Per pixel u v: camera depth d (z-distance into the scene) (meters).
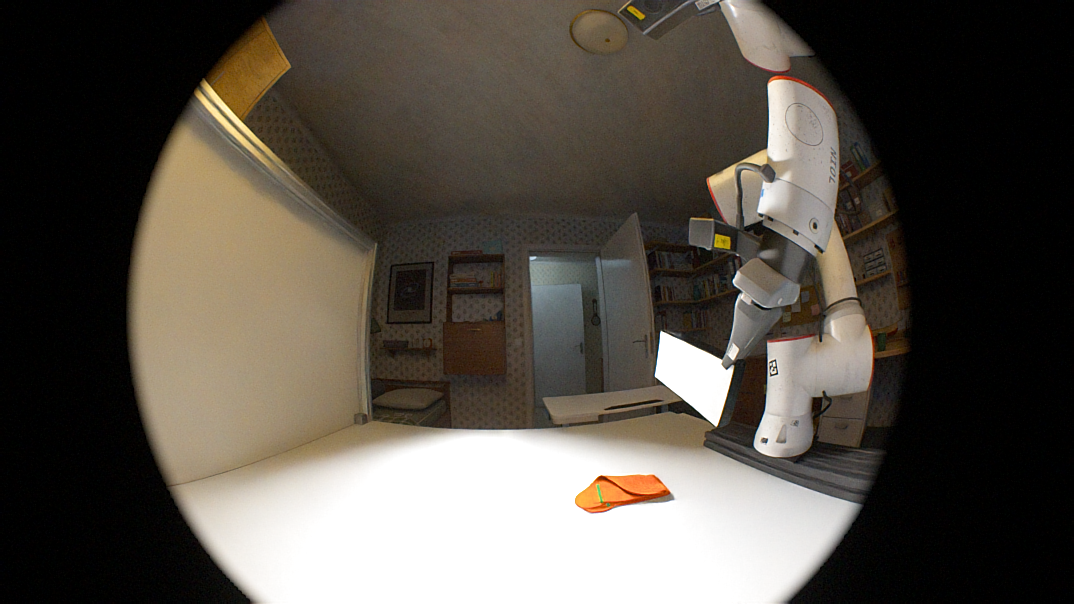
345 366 0.693
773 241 0.117
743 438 0.333
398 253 2.571
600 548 0.207
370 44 0.538
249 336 0.304
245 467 0.193
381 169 1.669
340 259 0.674
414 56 0.727
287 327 0.437
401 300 2.477
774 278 0.115
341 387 0.655
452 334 2.168
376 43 0.548
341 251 0.676
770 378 0.276
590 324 4.160
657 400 0.999
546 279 4.246
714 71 0.594
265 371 0.344
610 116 1.253
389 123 1.202
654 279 2.642
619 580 0.140
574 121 1.343
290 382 0.427
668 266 2.447
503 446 0.626
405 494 0.339
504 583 0.157
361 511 0.252
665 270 2.422
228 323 0.241
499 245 2.414
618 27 0.503
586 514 0.294
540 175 1.993
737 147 1.155
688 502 0.253
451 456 0.544
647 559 0.162
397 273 2.519
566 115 1.292
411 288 2.500
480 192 2.227
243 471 0.177
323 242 0.576
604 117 1.272
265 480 0.201
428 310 2.475
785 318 1.268
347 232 0.660
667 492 0.295
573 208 2.555
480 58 0.828
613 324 2.332
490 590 0.144
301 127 0.882
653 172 1.797
